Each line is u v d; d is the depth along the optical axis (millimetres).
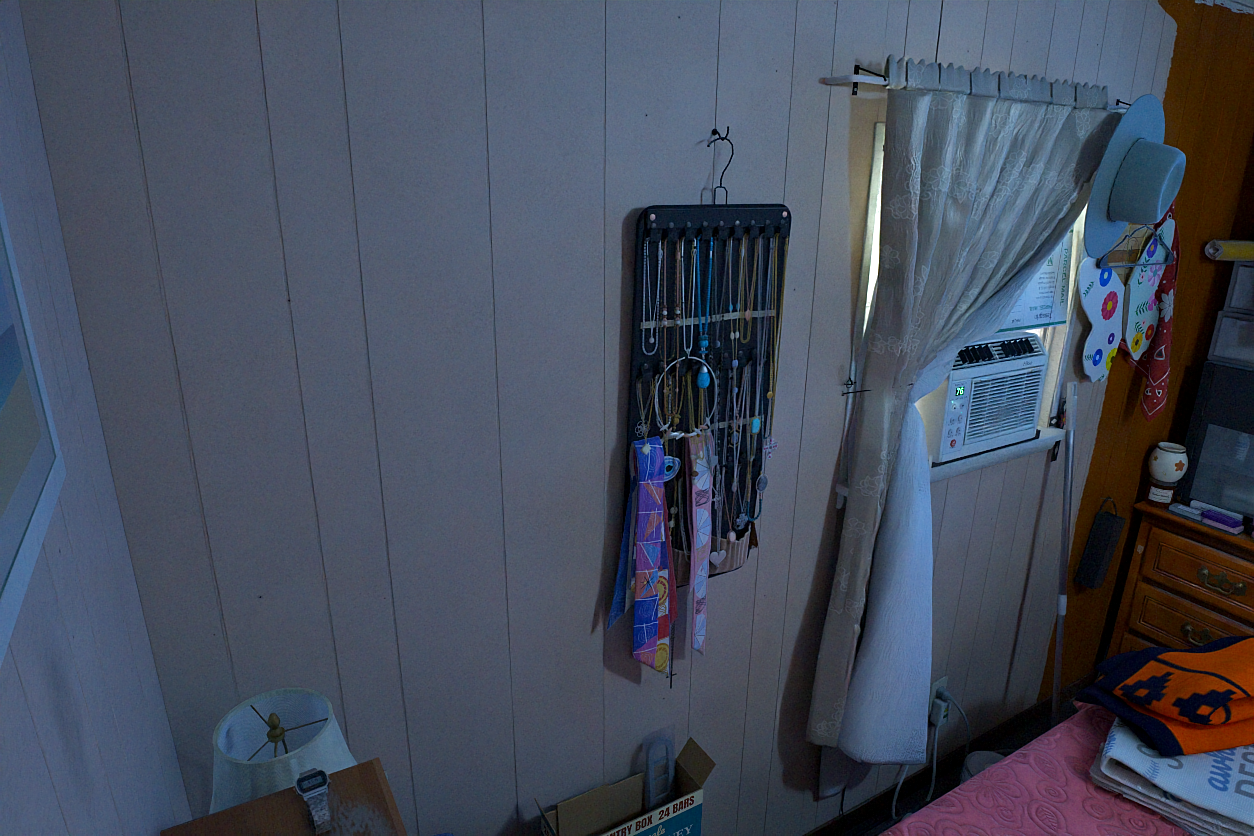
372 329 1111
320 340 1077
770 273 1419
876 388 1652
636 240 1267
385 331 1121
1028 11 1639
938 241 1564
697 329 1385
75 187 882
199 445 1033
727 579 1644
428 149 1080
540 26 1112
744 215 1357
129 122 892
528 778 1511
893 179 1439
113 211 909
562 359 1287
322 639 1204
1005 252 1705
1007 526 2190
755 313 1440
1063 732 1769
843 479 1739
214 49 915
